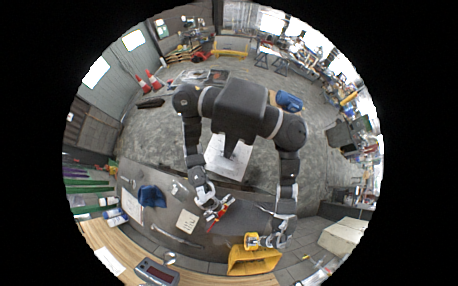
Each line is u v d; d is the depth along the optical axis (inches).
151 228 14.97
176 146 55.95
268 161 54.64
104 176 31.30
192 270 10.70
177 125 58.54
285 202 9.82
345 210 19.86
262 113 5.97
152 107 61.83
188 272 8.90
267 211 16.22
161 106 62.15
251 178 52.91
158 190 18.15
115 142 56.39
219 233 16.78
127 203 16.99
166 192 18.33
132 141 56.90
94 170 25.62
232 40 53.70
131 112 62.89
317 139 58.35
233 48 64.56
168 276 4.62
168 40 44.02
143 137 57.33
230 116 7.02
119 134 55.81
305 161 54.74
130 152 55.23
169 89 64.89
